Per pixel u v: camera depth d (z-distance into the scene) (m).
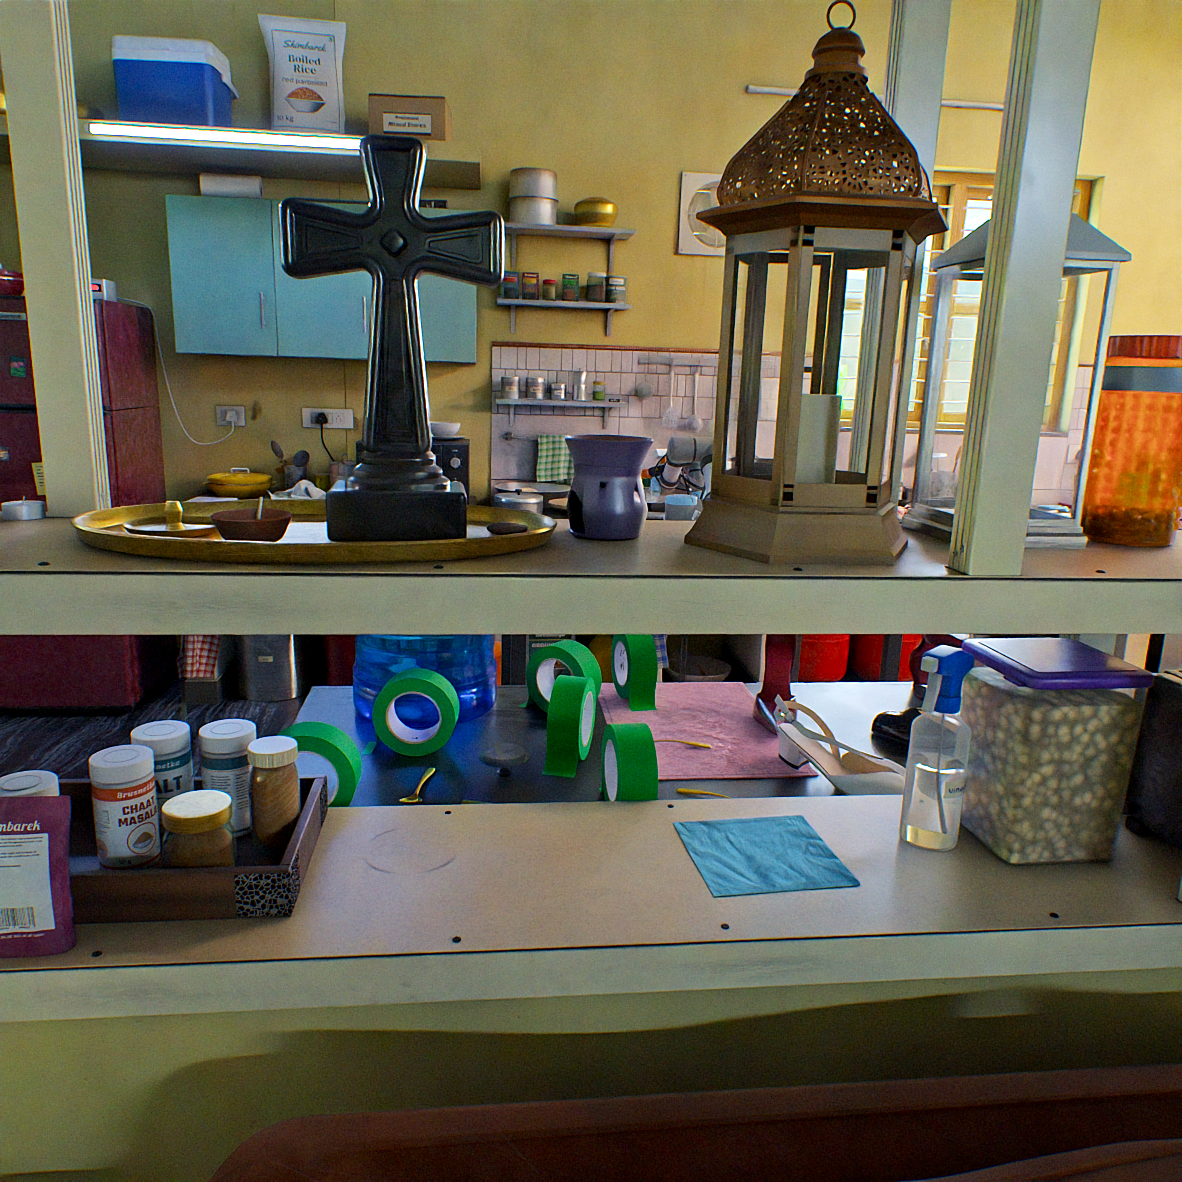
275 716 3.778
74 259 0.923
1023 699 1.011
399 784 1.309
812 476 0.908
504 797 1.280
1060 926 0.926
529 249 4.121
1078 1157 0.669
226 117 3.672
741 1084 0.974
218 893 0.885
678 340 4.286
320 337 3.805
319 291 3.764
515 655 2.606
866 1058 0.985
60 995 0.821
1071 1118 0.777
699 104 4.063
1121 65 4.228
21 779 0.890
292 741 1.001
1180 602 0.858
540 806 1.146
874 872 1.017
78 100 3.580
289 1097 0.917
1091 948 0.936
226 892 0.886
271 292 3.745
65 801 0.814
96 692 3.677
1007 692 1.036
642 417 4.343
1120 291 4.470
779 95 4.091
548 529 0.886
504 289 4.008
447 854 1.025
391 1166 0.710
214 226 3.666
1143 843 1.102
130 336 3.676
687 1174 0.718
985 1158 0.744
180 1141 0.914
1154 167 4.351
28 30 0.872
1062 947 0.932
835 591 0.816
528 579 0.783
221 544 0.768
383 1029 0.911
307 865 0.984
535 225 3.875
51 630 0.748
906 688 1.793
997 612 0.839
